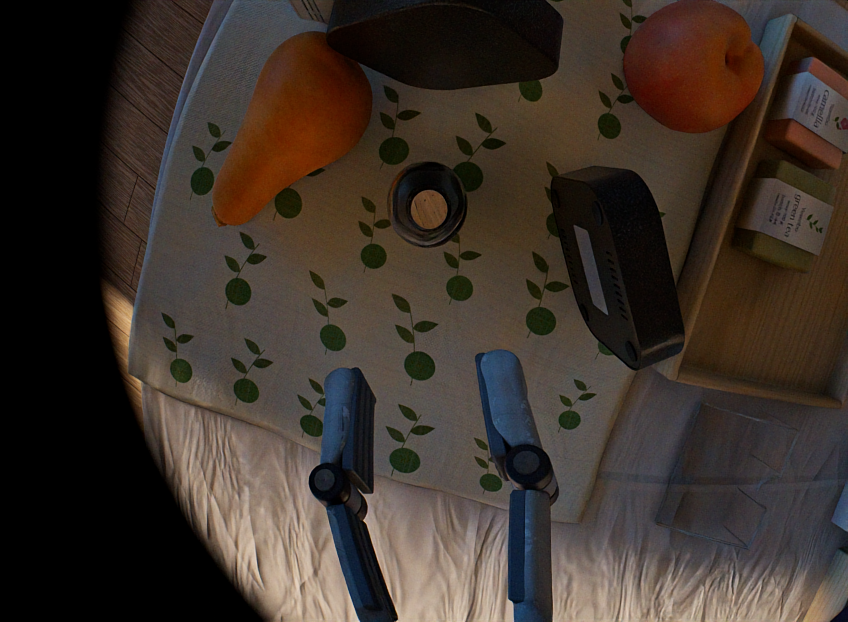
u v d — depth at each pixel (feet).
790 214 1.226
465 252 0.982
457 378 0.973
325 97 0.656
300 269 0.808
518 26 0.690
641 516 1.199
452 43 0.711
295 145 0.655
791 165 1.226
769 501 1.399
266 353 0.764
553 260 1.073
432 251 0.948
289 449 0.778
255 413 0.738
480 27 0.665
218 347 0.702
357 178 0.867
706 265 1.153
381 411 0.890
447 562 0.947
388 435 0.894
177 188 0.652
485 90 0.986
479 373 0.461
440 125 0.946
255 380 0.745
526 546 0.331
